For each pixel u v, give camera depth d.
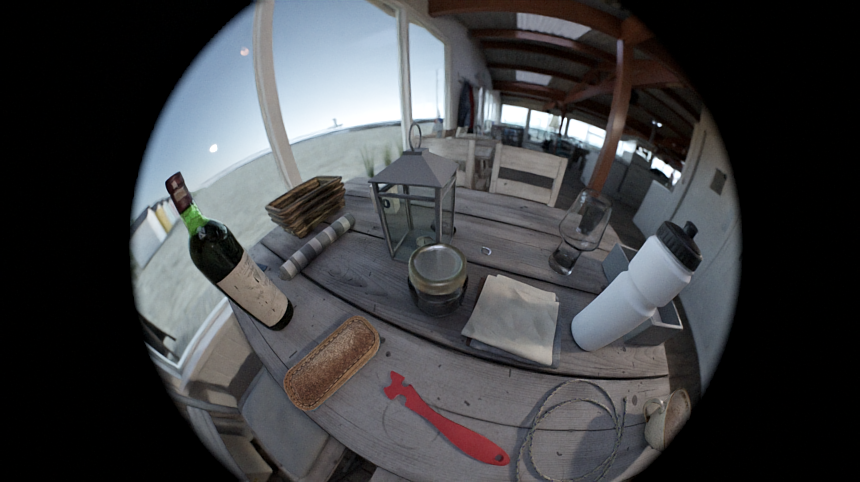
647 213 1.589
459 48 1.437
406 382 0.184
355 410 0.149
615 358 0.162
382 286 0.303
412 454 0.112
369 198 0.591
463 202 0.541
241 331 0.405
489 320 0.239
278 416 0.228
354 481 0.279
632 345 0.166
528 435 0.116
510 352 0.191
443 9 0.633
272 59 0.229
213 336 0.265
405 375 0.191
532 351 0.186
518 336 0.214
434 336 0.234
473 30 1.391
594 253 0.355
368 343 0.215
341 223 0.408
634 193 2.307
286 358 0.184
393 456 0.108
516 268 0.331
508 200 0.559
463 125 2.179
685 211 0.775
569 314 0.242
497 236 0.409
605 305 0.155
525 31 1.139
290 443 0.177
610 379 0.147
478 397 0.167
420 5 0.572
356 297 0.283
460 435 0.128
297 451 0.166
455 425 0.138
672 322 0.121
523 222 0.456
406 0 0.458
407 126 1.255
